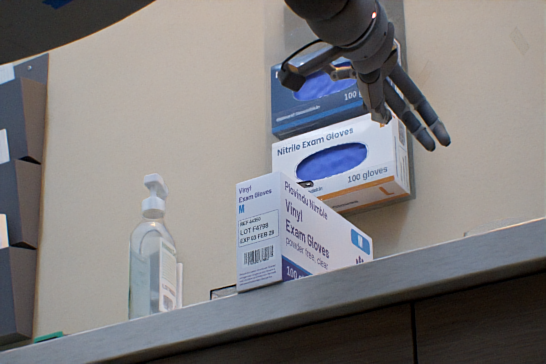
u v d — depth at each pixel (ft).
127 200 7.781
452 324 4.109
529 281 4.009
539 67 6.489
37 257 8.054
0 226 7.894
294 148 6.886
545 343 3.913
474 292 4.103
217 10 7.880
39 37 3.672
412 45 6.974
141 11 8.256
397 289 4.174
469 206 6.453
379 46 4.120
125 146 7.940
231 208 7.308
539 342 3.925
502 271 4.017
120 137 7.990
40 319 7.863
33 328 7.871
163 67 7.980
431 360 4.109
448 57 6.817
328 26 4.039
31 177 8.165
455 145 6.615
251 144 7.380
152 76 8.008
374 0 4.033
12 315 7.754
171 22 8.070
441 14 6.933
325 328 4.372
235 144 7.447
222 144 7.503
